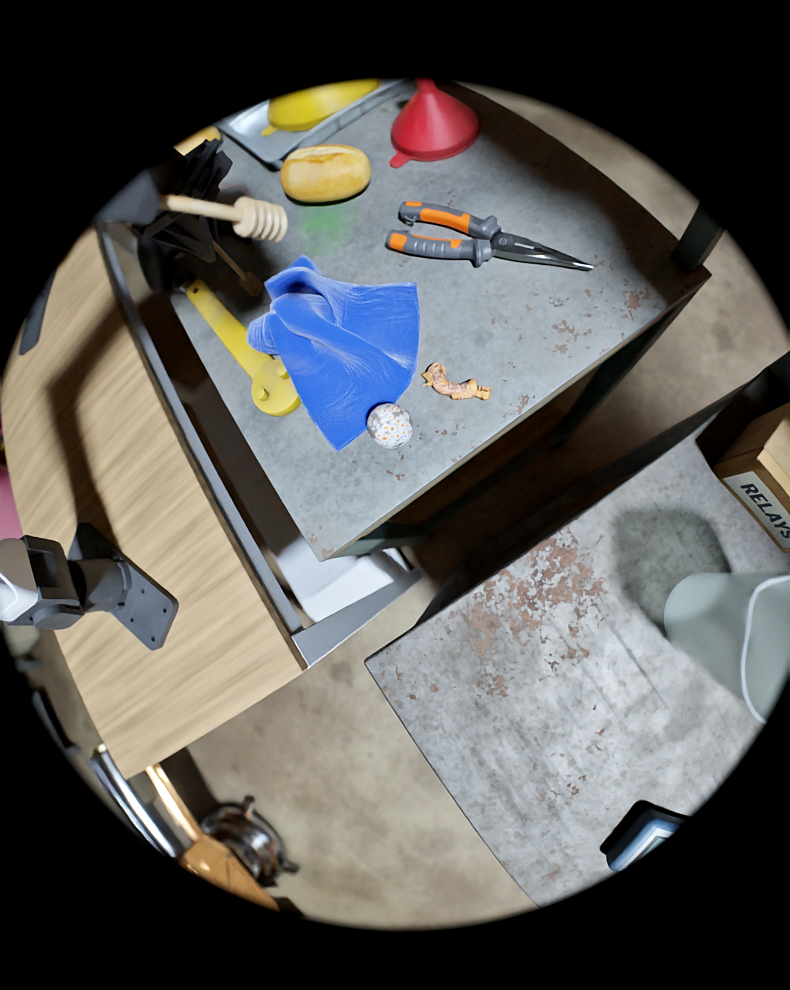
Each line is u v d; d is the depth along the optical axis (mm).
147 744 403
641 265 361
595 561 297
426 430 397
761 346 1006
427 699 316
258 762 1253
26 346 512
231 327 446
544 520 1081
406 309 411
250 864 1102
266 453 435
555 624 299
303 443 426
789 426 218
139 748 406
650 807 267
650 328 447
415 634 323
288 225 459
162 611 398
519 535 1092
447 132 393
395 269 420
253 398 427
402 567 1060
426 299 409
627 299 362
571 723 289
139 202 126
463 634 314
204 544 404
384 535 582
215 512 408
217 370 461
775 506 235
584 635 294
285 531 1023
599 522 298
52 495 469
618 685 284
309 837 1191
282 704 1250
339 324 413
